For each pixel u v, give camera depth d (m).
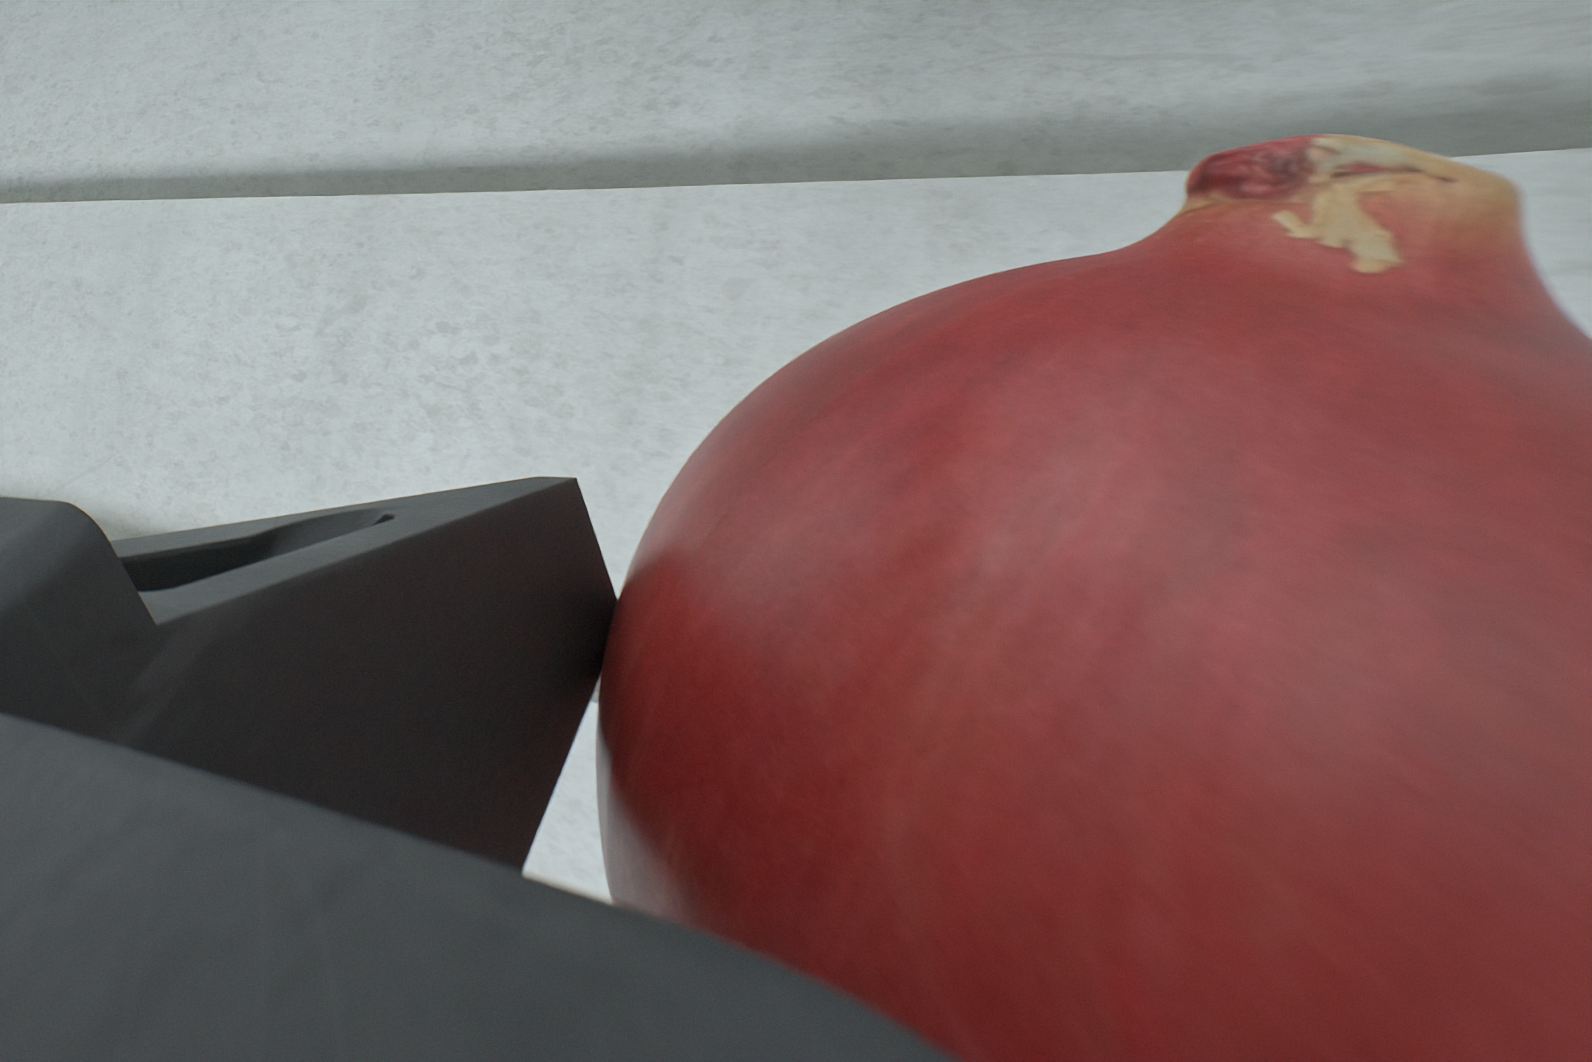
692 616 0.057
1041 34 0.188
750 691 0.051
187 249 0.271
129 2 0.338
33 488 0.273
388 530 0.057
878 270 0.178
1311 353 0.052
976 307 0.062
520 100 0.244
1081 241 0.164
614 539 0.188
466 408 0.212
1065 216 0.166
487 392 0.211
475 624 0.060
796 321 0.183
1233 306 0.056
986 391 0.054
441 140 0.253
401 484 0.215
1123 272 0.062
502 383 0.210
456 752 0.056
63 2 0.359
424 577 0.055
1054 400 0.052
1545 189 0.144
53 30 0.357
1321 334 0.054
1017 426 0.051
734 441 0.066
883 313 0.071
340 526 0.064
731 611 0.054
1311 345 0.053
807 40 0.211
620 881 0.059
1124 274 0.061
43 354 0.288
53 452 0.273
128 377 0.267
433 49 0.263
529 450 0.202
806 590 0.051
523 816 0.062
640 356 0.196
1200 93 0.172
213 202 0.271
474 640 0.059
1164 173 0.161
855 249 0.181
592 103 0.233
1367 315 0.056
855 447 0.056
